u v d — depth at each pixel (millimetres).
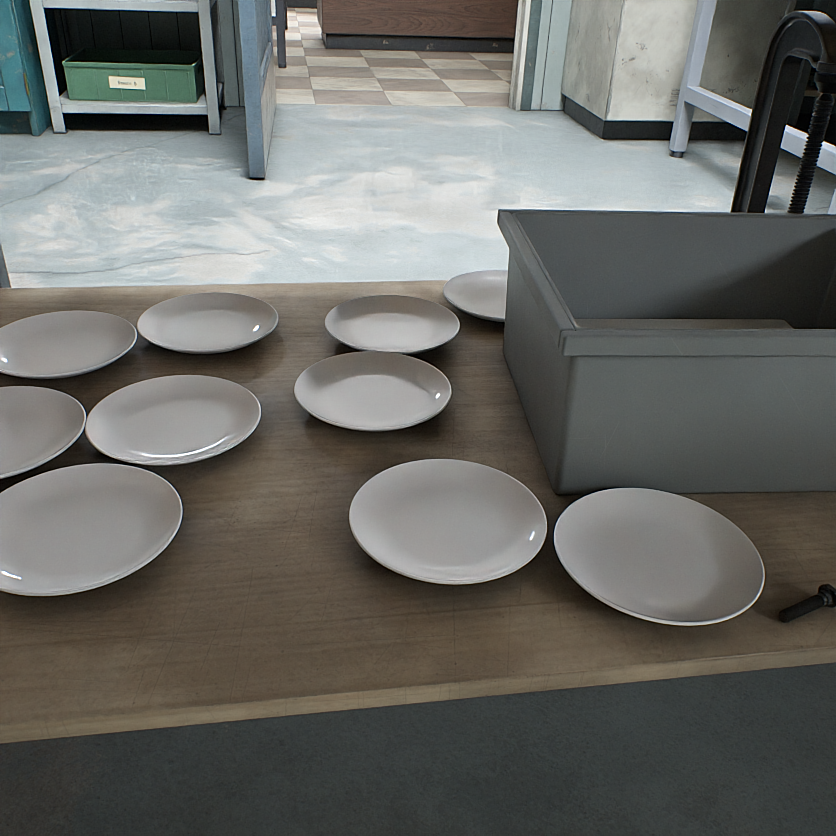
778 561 685
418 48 4516
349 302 1051
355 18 4363
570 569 638
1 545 649
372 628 602
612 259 938
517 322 887
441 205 2165
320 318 1051
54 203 2045
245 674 561
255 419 805
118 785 714
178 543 672
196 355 951
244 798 709
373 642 591
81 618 598
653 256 940
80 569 631
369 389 886
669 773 747
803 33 950
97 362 910
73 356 921
